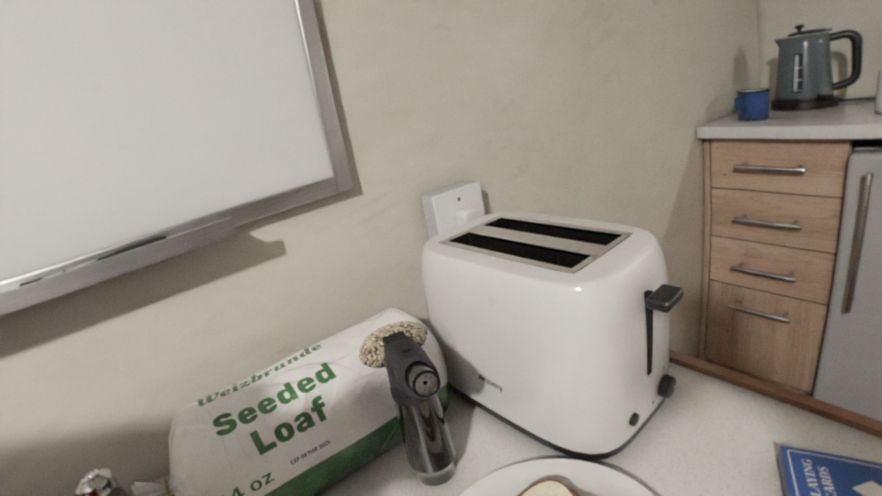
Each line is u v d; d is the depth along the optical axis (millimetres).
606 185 858
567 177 781
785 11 1223
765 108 1012
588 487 343
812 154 890
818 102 1045
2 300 300
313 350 437
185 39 393
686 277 1163
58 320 370
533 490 331
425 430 366
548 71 715
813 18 1171
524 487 358
